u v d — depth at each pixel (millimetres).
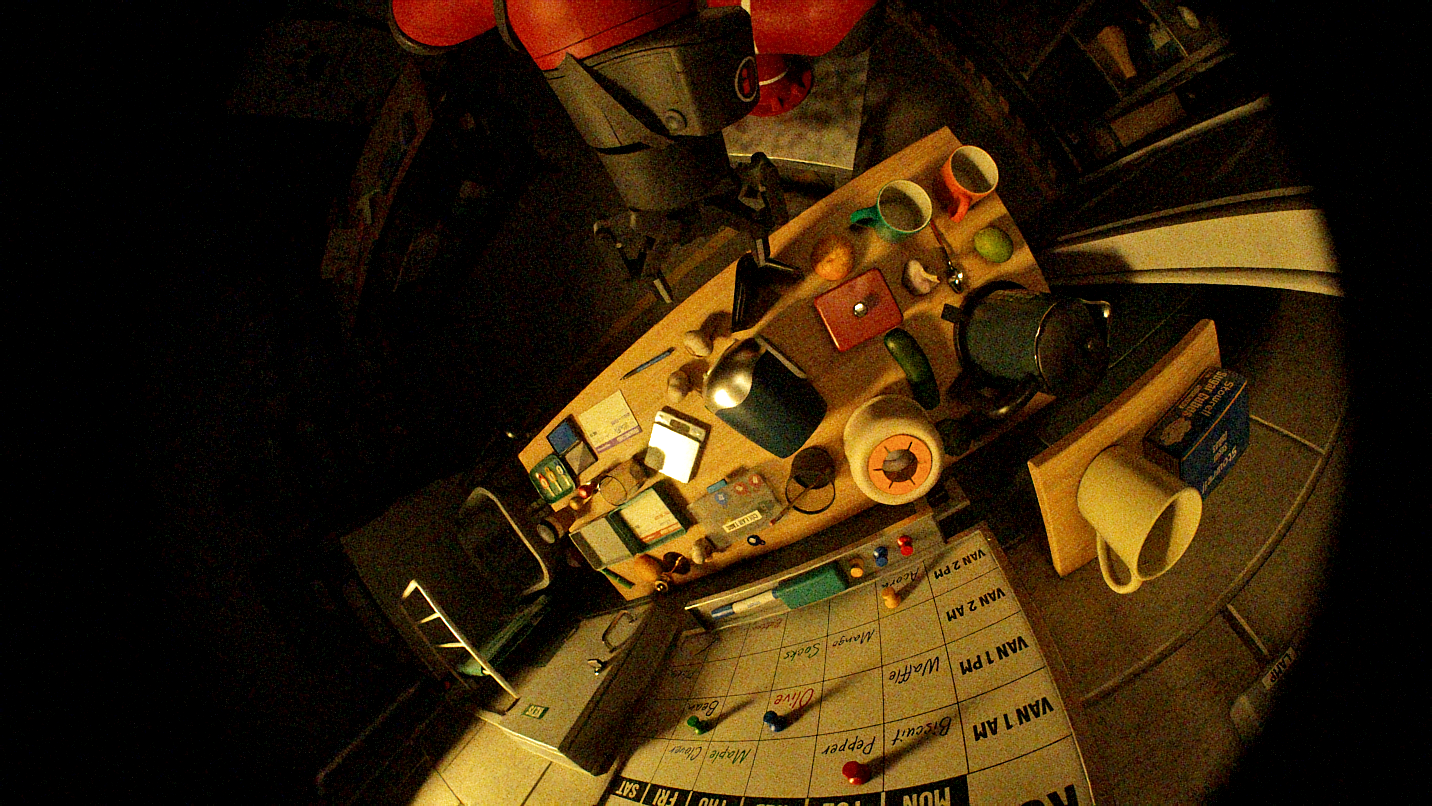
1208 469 121
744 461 661
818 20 270
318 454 1525
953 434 497
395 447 2173
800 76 563
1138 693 91
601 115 120
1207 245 122
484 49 1305
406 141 679
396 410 2311
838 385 578
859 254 510
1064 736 109
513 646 657
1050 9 528
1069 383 286
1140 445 185
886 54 950
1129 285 515
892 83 997
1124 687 105
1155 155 337
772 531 689
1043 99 794
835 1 235
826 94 573
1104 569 181
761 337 512
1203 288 267
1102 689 121
